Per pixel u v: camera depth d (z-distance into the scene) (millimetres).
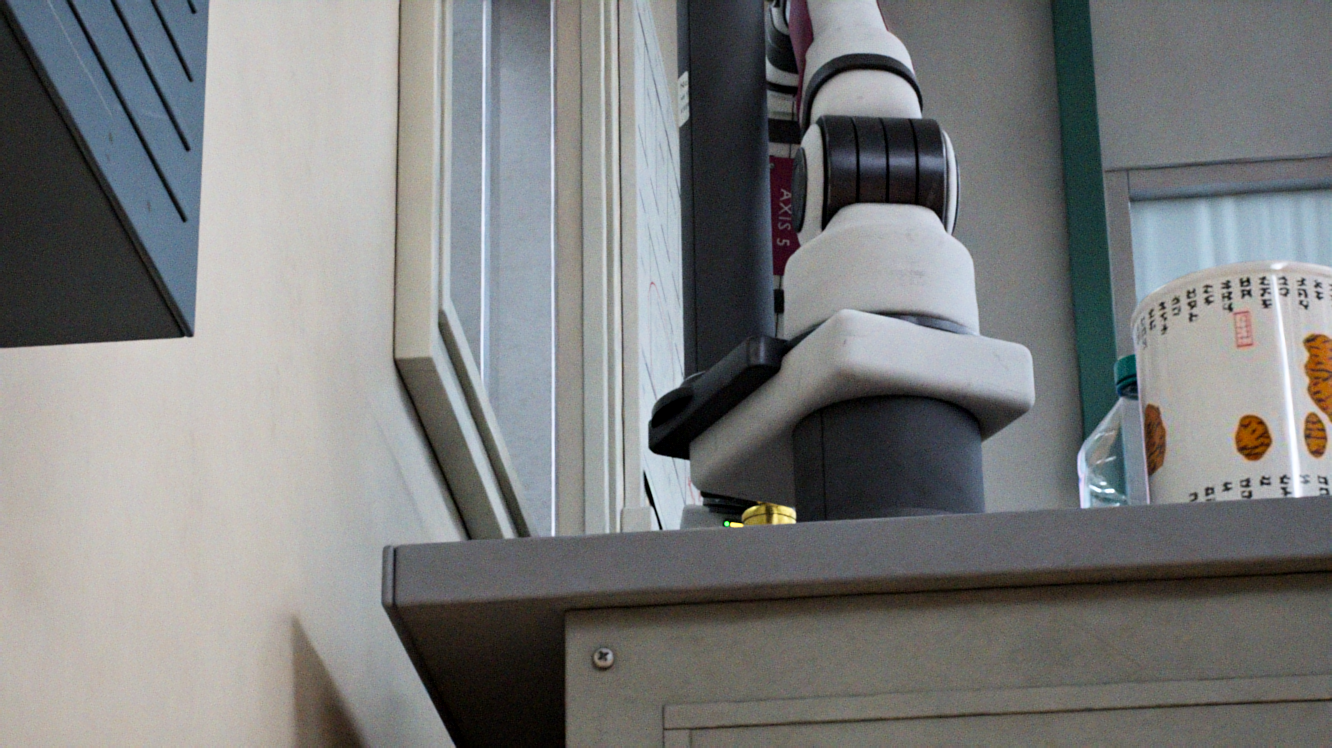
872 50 1846
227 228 1384
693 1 1915
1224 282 1527
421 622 1489
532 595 1462
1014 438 4199
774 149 2107
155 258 979
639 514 2915
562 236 2745
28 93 883
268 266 1463
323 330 1582
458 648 1522
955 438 1702
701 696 1453
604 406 2673
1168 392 1528
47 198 937
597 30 2822
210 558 1317
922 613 1459
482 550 1473
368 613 1658
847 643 1457
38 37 867
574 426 2671
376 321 1731
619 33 3165
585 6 2833
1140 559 1441
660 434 1818
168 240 997
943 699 1440
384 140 1790
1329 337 1518
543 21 2799
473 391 1947
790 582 1453
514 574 1466
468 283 2284
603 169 2768
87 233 958
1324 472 1485
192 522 1290
